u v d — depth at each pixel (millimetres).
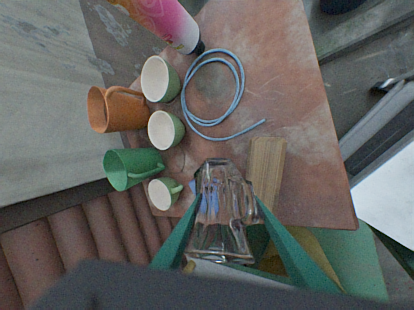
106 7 565
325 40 581
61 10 431
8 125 301
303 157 224
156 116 324
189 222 91
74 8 464
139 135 465
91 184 423
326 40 580
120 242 472
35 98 343
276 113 233
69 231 381
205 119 311
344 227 213
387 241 400
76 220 395
